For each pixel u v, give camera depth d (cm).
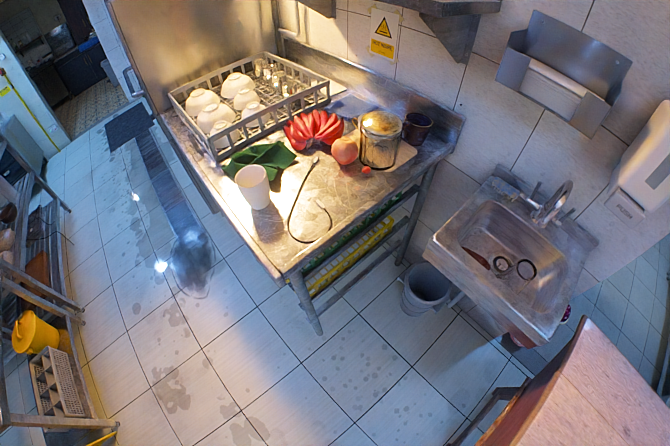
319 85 90.7
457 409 112.2
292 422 109.8
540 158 64.4
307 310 93.8
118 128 250.3
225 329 134.8
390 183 75.9
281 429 107.5
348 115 93.1
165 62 88.7
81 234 167.0
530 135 63.1
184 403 110.3
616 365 49.6
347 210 70.5
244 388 117.9
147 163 212.7
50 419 57.8
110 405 102.4
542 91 45.4
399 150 83.5
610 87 39.2
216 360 124.9
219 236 168.3
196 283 149.2
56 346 98.0
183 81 100.2
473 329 135.4
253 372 122.8
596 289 144.2
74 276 145.8
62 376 90.4
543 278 71.0
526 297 69.4
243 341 131.7
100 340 123.1
